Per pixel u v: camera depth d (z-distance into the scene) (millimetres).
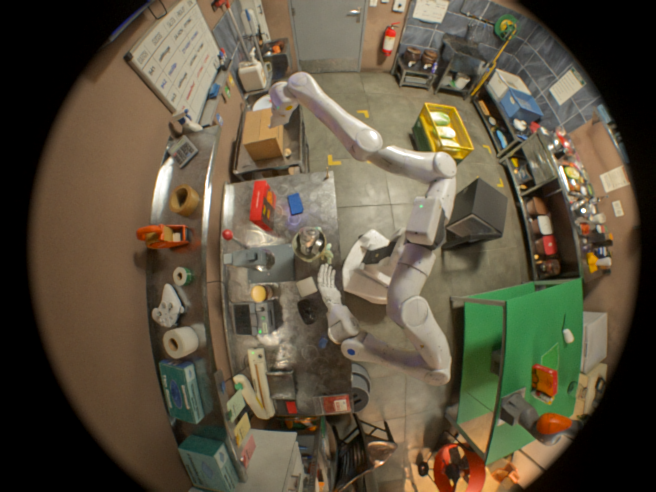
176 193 558
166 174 615
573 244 1549
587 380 877
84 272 285
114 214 393
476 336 1629
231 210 1161
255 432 794
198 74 698
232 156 1282
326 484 996
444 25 1493
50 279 193
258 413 822
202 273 560
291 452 662
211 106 822
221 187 1140
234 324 932
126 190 435
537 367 939
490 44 1576
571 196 1225
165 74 483
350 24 1645
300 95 519
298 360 1022
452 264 1981
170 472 323
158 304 533
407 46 1928
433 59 1869
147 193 535
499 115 2232
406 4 1309
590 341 981
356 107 2315
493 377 1540
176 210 538
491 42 1540
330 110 531
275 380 963
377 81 2428
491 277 1955
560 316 1045
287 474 519
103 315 324
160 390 451
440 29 1565
